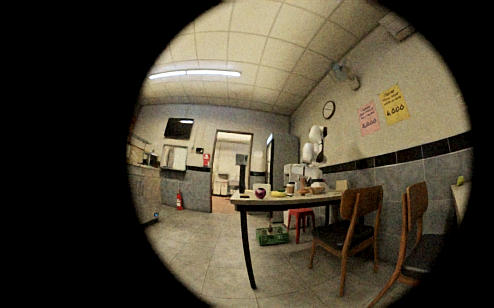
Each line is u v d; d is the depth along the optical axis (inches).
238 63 62.43
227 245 43.54
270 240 56.84
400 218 29.37
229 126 110.35
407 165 30.49
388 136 38.16
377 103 42.21
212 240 43.83
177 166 149.70
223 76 71.03
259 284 22.97
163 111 74.74
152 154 58.41
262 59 62.82
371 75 43.32
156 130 69.65
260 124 124.93
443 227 14.31
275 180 94.28
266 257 40.07
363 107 49.25
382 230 34.43
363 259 34.59
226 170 219.17
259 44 50.69
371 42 38.71
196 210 82.15
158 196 38.77
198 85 71.89
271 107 122.54
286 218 81.35
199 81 67.96
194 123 93.67
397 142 34.68
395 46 27.74
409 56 23.81
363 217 41.11
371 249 35.90
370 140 45.91
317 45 53.42
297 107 123.68
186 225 48.85
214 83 75.73
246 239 23.98
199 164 91.90
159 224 32.67
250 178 111.43
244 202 24.48
